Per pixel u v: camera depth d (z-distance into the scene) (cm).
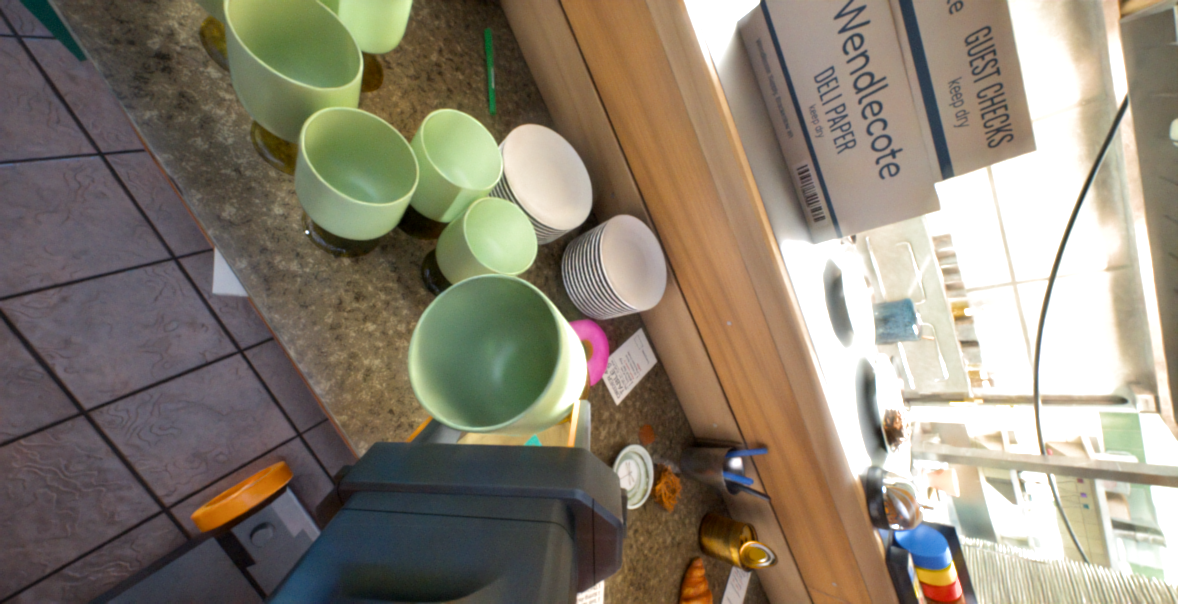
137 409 88.5
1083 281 213.3
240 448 99.1
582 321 51.7
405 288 39.7
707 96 37.2
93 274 87.3
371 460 13.7
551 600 9.1
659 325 63.6
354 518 11.5
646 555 57.3
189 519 91.1
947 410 289.8
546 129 46.8
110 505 83.7
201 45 31.7
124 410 87.2
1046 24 183.4
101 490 83.2
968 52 34.4
